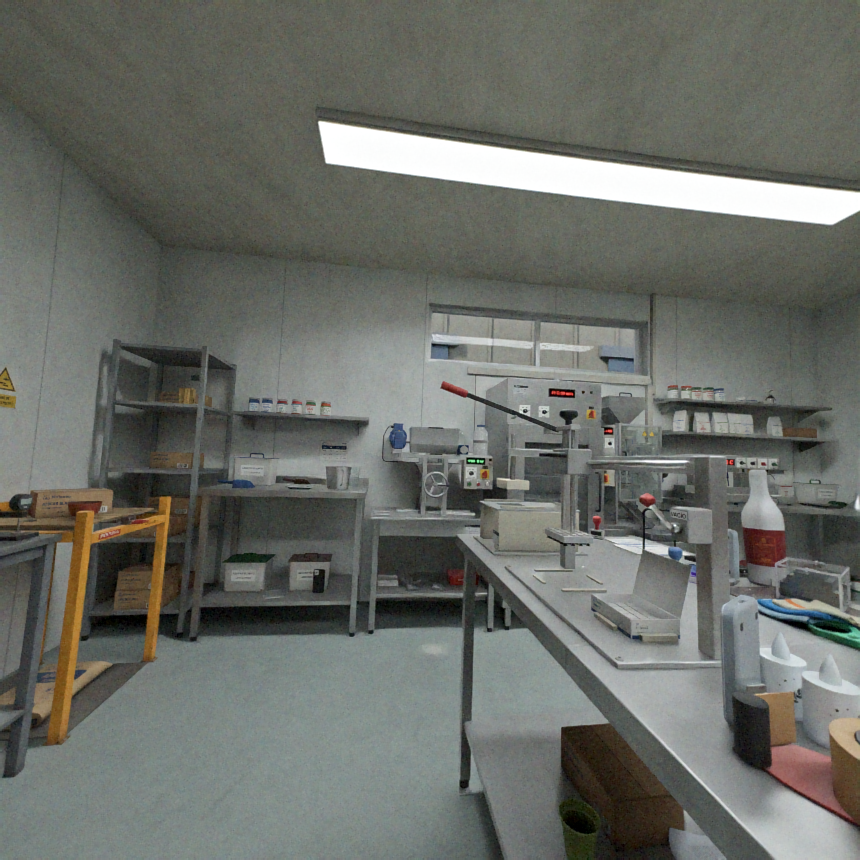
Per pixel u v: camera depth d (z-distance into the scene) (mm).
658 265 3121
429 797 1357
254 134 2000
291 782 1400
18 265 1955
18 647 2065
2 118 1863
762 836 317
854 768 332
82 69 1719
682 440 3586
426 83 1694
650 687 513
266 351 3163
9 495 1962
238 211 2633
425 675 2098
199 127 1977
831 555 3637
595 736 1198
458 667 2191
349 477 2756
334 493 2515
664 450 3556
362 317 3283
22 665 1432
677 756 395
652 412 3521
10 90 1844
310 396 3182
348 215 2620
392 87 1718
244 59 1632
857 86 1672
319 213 2612
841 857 305
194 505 2503
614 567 1106
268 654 2260
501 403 2898
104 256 2518
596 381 3488
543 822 1035
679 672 555
